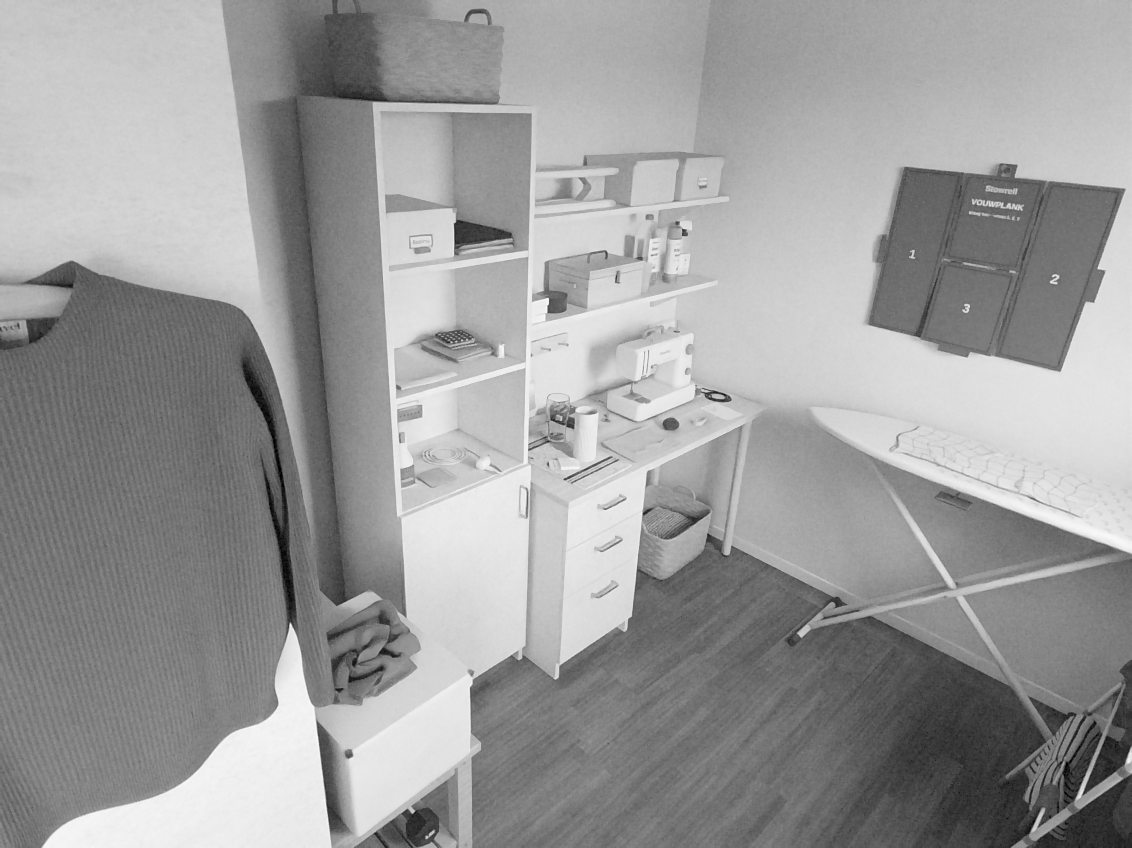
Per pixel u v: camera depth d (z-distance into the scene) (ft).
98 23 2.482
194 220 2.890
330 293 6.570
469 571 7.688
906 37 7.911
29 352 2.341
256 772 4.024
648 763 7.685
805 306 9.550
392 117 6.717
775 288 9.786
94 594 2.718
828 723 8.287
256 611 3.263
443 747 5.579
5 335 2.451
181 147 2.775
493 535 7.773
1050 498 7.151
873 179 8.534
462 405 8.363
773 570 10.903
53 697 2.788
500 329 7.507
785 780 7.573
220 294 3.052
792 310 9.696
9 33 2.334
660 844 6.871
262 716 3.535
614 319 10.093
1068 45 6.973
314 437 7.329
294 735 4.132
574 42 8.036
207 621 3.182
